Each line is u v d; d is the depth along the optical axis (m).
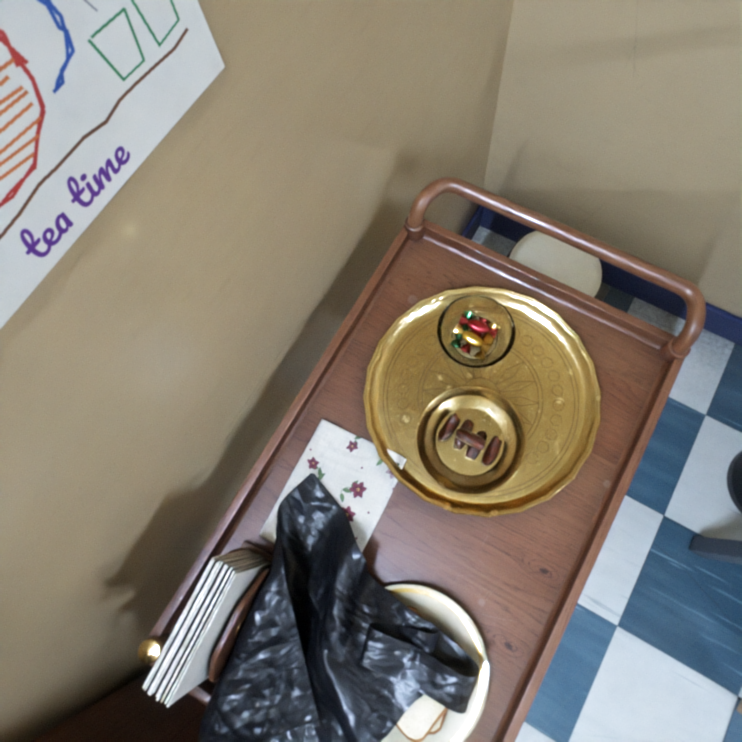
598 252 0.680
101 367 0.413
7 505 0.391
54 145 0.291
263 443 0.830
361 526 0.658
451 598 0.630
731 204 1.043
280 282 0.622
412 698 0.568
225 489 0.776
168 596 0.771
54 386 0.377
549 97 1.042
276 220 0.546
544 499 0.641
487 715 0.592
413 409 0.697
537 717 1.211
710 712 1.193
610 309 0.701
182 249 0.434
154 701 0.742
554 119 1.086
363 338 0.733
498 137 1.221
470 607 0.626
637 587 1.278
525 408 0.688
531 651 0.608
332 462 0.684
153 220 0.388
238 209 0.478
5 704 0.517
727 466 1.347
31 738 0.598
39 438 0.388
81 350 0.385
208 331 0.530
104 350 0.407
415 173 0.870
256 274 0.562
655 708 1.202
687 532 1.307
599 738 1.191
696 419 1.386
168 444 0.564
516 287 0.742
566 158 1.168
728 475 1.330
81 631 0.584
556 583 0.628
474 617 0.623
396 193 0.834
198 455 0.642
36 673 0.541
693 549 1.266
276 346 0.699
